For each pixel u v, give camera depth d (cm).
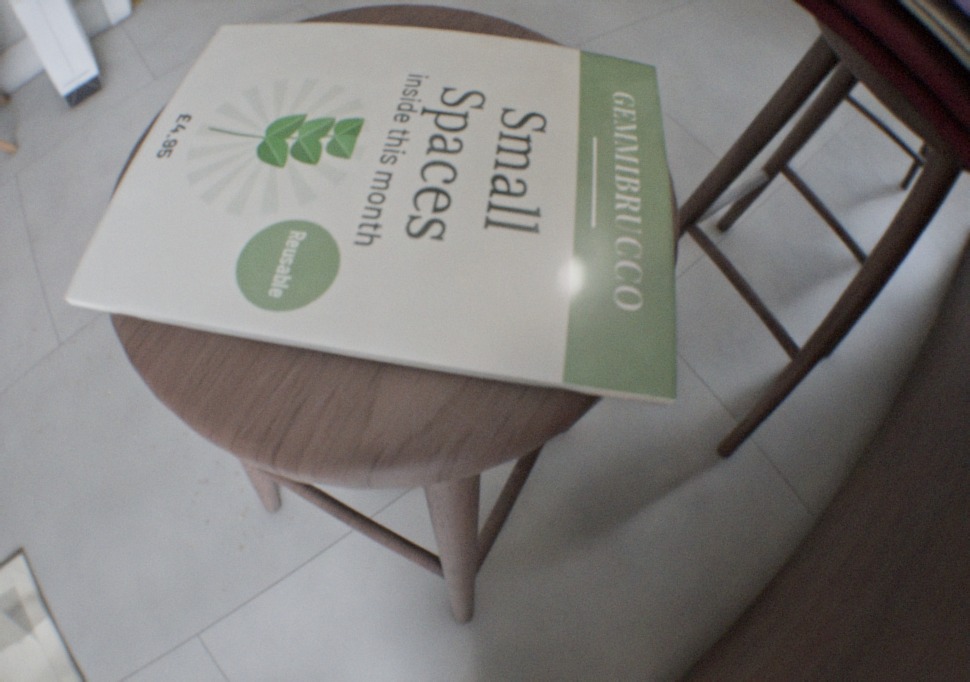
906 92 33.1
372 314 23.8
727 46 136.3
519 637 75.5
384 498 84.5
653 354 23.2
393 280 24.5
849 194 113.8
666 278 24.8
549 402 22.9
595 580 79.1
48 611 72.4
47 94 128.3
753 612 72.2
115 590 75.8
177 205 26.4
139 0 146.8
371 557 80.6
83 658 69.9
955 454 51.6
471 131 28.4
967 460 47.4
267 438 22.0
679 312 98.6
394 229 25.7
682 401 91.3
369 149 27.8
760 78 130.7
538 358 23.1
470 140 28.1
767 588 75.8
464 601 60.7
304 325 23.6
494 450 22.2
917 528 48.4
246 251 25.2
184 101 29.9
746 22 143.8
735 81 128.9
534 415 22.6
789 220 108.9
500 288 24.4
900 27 31.0
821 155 118.9
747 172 114.3
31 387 90.4
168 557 79.0
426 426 22.4
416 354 23.1
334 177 27.0
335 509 58.2
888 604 42.0
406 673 73.0
